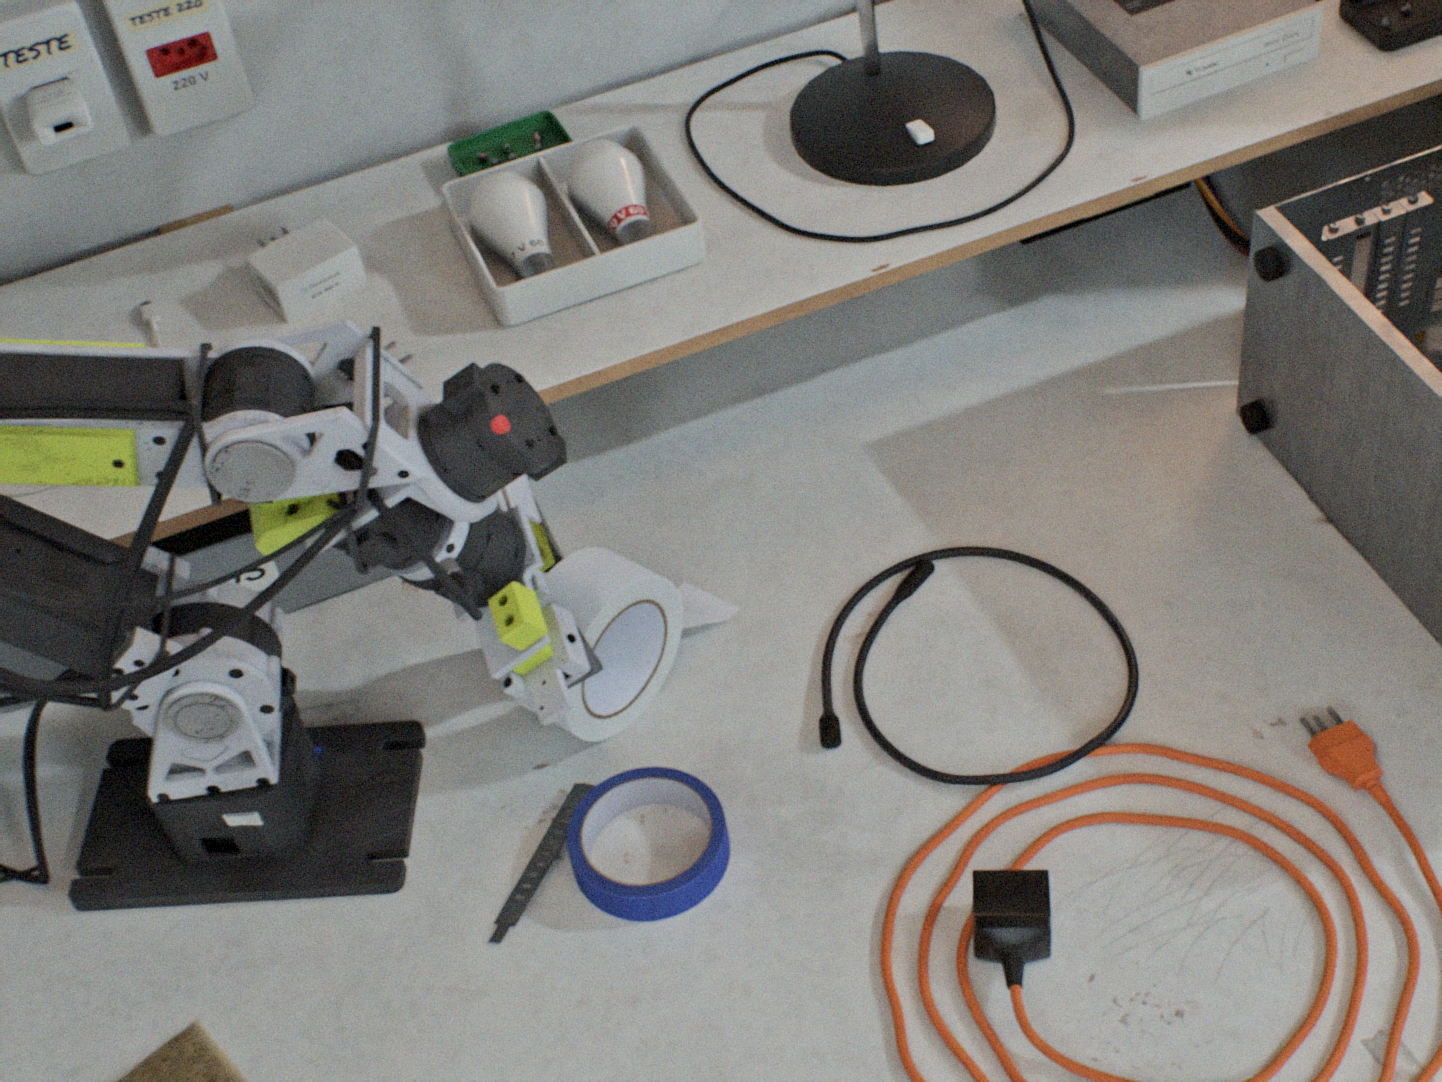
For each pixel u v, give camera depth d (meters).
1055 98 1.507
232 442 1.042
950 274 1.615
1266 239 1.339
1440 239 1.430
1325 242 1.387
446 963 1.228
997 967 1.186
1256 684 1.306
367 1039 1.198
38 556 1.138
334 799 1.309
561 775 1.316
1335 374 1.315
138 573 1.065
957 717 1.313
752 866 1.252
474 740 1.344
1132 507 1.422
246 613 1.023
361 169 1.581
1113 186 1.429
